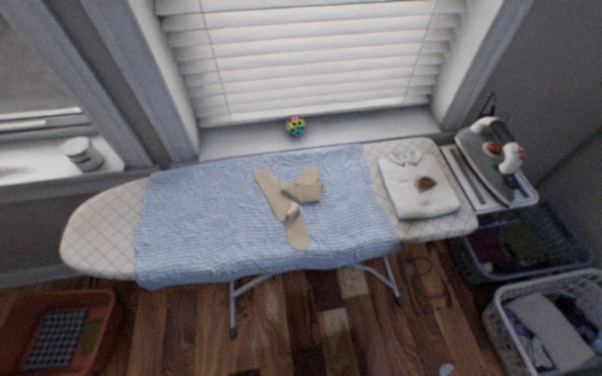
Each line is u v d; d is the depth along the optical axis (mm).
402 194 865
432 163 939
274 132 1095
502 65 954
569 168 1544
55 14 615
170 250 756
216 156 1021
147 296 1517
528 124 1244
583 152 1464
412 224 820
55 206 1115
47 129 1021
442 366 1367
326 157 950
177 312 1477
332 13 826
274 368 1350
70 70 700
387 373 1351
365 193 876
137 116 857
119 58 695
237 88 962
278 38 838
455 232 813
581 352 1295
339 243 778
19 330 1339
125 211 819
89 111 803
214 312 1482
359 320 1480
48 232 1243
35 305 1405
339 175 912
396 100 1143
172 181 880
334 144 1070
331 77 1003
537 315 1384
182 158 1013
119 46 677
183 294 1529
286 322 1465
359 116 1158
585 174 1469
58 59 676
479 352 1411
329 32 858
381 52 952
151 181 877
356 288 1573
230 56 855
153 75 752
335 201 857
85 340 1370
